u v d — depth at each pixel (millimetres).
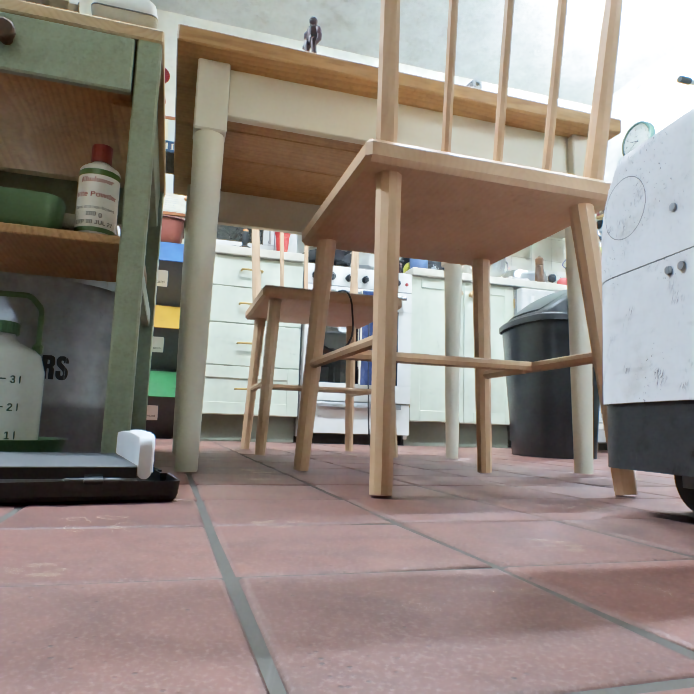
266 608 253
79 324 1227
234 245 2846
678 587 312
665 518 585
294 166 1434
